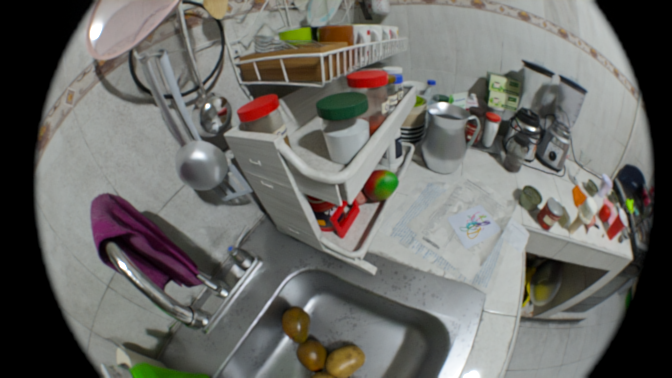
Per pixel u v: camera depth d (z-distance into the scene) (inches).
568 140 14.07
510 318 8.74
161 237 7.37
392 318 15.52
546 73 11.44
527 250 15.30
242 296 14.29
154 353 7.25
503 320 8.91
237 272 15.37
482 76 22.38
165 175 10.85
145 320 7.91
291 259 16.85
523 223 14.40
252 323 12.34
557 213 11.07
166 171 10.87
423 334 13.47
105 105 4.57
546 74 11.52
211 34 10.17
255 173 12.52
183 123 11.28
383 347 13.84
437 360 9.10
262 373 12.06
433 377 7.67
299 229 15.56
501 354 6.85
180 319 4.17
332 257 16.50
